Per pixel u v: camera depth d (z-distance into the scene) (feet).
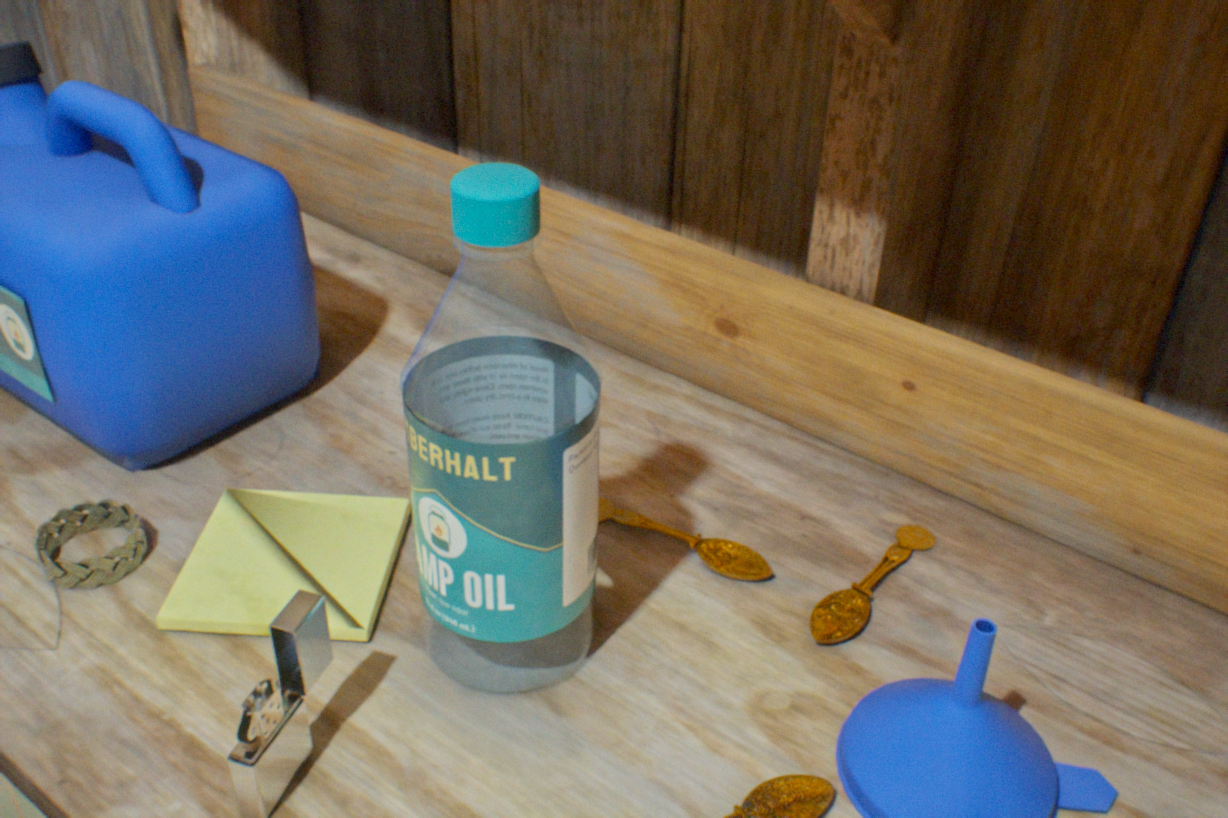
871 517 2.156
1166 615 1.969
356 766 1.668
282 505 2.084
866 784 1.620
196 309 2.096
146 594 1.940
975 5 2.081
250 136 3.126
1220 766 1.715
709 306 2.378
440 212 2.776
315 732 1.716
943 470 2.194
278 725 1.574
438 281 2.847
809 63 2.415
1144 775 1.697
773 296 2.266
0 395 2.397
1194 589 1.981
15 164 2.173
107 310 1.979
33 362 2.127
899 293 2.317
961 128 2.250
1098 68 2.070
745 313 2.327
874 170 2.091
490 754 1.692
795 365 2.305
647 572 2.016
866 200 2.127
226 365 2.196
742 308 2.327
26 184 2.103
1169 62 1.996
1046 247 2.269
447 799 1.627
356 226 3.007
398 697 1.774
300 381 2.383
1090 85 2.090
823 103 2.434
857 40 2.005
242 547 1.992
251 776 1.537
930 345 2.097
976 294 2.405
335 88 3.401
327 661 1.659
